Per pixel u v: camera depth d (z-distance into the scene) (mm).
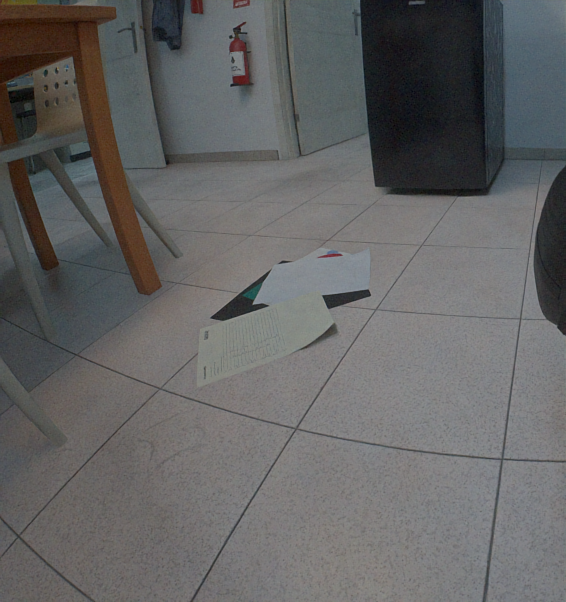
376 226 1213
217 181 1722
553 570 321
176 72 1974
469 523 371
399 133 1412
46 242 725
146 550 238
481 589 298
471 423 519
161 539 258
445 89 1352
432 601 281
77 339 515
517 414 539
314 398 529
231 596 233
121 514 262
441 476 430
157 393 461
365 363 621
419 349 670
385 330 715
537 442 491
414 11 1248
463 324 750
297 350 626
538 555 338
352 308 776
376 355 644
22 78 1860
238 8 1845
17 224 433
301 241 1080
